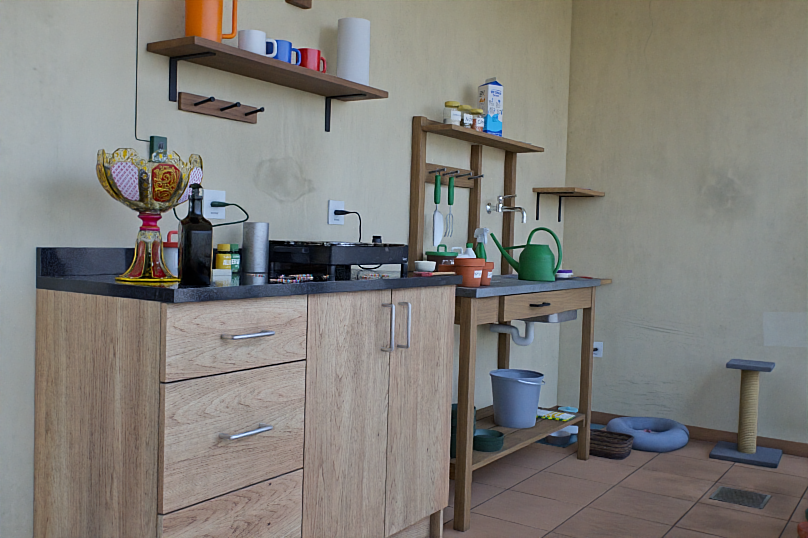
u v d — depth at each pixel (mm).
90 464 1822
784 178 3964
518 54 4027
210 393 1784
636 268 4380
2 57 1838
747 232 4063
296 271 2554
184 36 2271
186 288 1682
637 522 2942
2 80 1841
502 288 2900
